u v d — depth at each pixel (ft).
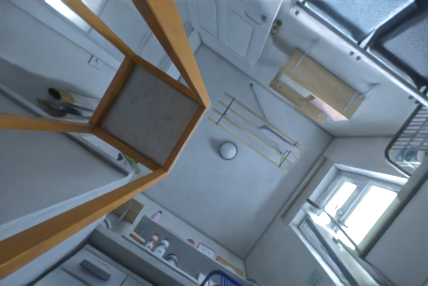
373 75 3.287
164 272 2.289
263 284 5.486
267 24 3.375
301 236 5.579
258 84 6.838
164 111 2.268
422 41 1.359
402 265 1.817
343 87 3.908
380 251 2.064
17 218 1.019
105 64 3.518
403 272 1.778
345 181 5.842
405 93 3.210
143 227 4.692
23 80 2.482
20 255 0.627
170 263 3.783
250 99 6.884
